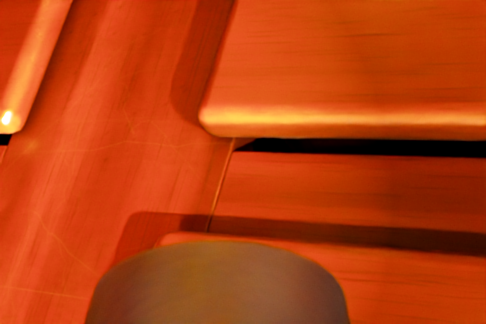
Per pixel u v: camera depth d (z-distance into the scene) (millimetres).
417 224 393
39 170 505
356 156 420
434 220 390
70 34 540
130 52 512
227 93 442
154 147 476
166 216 454
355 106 407
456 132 388
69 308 457
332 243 387
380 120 401
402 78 401
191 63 488
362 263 373
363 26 422
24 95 515
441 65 395
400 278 364
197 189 452
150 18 516
